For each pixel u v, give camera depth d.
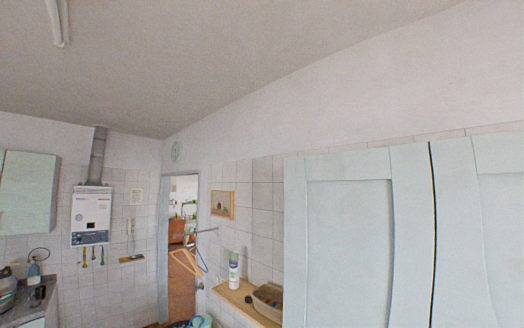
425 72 0.461
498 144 0.190
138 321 1.740
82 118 1.415
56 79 0.805
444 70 0.420
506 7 0.329
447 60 0.412
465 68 0.377
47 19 0.451
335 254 0.371
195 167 1.498
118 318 1.593
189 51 0.716
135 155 1.995
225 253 1.081
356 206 0.354
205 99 1.164
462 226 0.213
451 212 0.229
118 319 1.590
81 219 1.375
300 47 0.688
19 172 1.004
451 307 0.202
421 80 0.471
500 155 0.188
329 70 0.717
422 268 0.246
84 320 1.350
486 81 0.343
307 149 0.760
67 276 1.338
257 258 0.889
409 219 0.276
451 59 0.403
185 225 5.413
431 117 0.449
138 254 1.874
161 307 1.912
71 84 0.878
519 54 0.310
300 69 0.829
